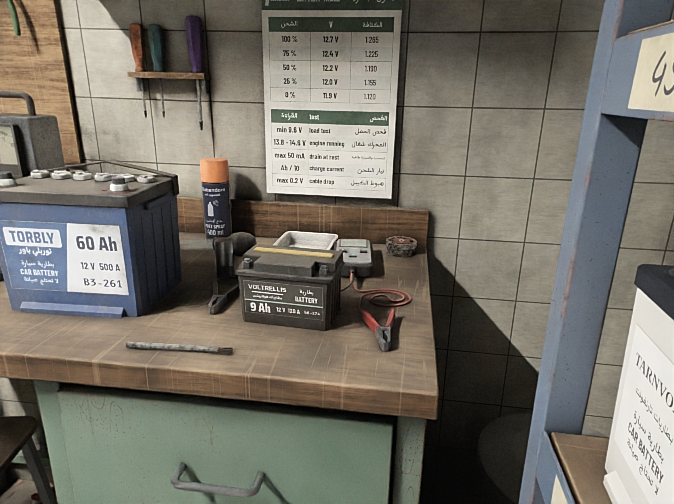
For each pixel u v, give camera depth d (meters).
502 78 1.051
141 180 0.810
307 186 1.163
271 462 0.708
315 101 1.102
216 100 1.152
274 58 1.087
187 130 1.184
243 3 1.078
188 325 0.765
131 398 0.710
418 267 1.035
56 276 0.780
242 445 0.706
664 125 1.036
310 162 1.145
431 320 0.798
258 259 0.749
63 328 0.750
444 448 1.361
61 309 0.792
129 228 0.742
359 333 0.750
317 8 1.043
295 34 1.066
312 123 1.118
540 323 1.209
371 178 1.136
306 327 0.759
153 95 1.170
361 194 1.150
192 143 1.193
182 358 0.673
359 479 0.695
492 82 1.056
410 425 0.672
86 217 0.741
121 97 1.183
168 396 0.714
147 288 0.804
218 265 0.944
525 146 1.086
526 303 1.198
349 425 0.670
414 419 0.668
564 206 1.114
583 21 0.999
